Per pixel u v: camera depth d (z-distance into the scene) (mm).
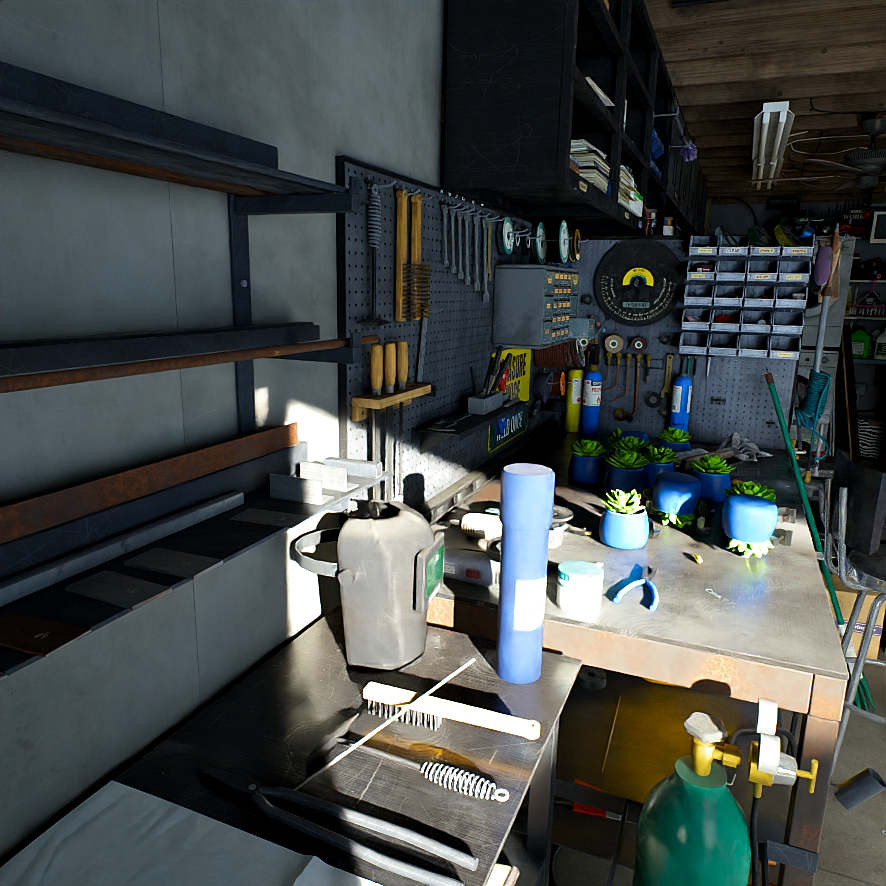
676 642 1262
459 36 1675
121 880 792
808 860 1244
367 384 1503
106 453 913
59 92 736
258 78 1109
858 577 2229
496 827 882
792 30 2836
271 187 995
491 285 2173
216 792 932
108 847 837
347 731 1055
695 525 1880
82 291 854
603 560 1624
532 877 1271
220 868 810
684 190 4425
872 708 2718
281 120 1173
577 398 3023
